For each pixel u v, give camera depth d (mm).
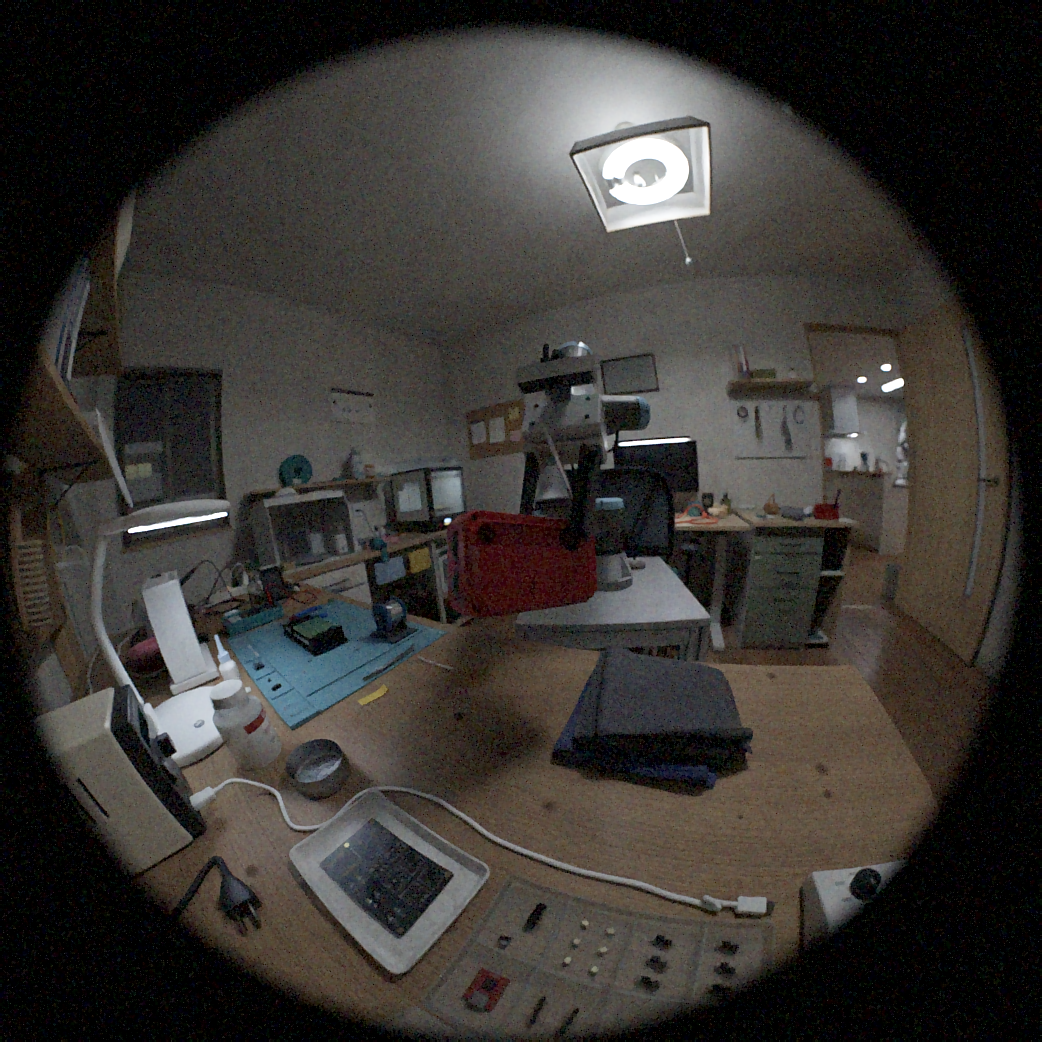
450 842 155
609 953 66
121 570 713
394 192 781
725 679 274
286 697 315
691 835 132
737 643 1426
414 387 2390
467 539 217
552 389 321
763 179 517
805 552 1114
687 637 488
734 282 1357
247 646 443
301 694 321
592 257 1384
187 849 82
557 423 314
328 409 1726
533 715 298
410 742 263
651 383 1844
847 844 65
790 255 938
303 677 366
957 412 488
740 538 1547
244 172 387
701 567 1924
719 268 1289
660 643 503
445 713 309
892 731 119
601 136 427
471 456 2693
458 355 2563
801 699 218
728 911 68
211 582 1131
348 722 287
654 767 193
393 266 1317
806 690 227
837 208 446
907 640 828
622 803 176
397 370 2210
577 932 83
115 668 149
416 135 507
